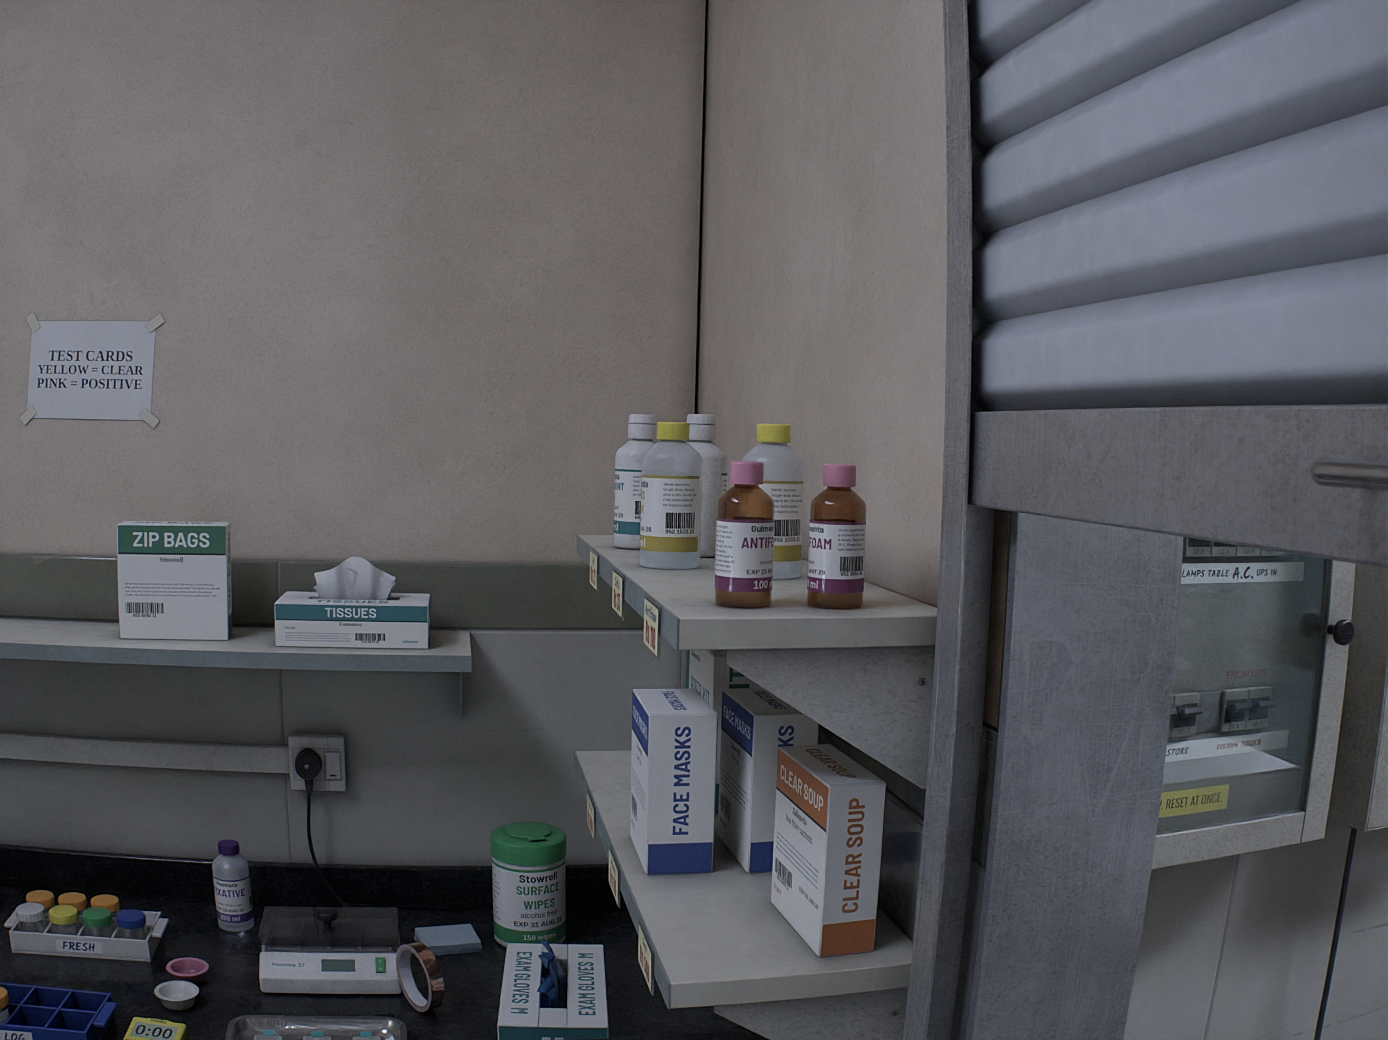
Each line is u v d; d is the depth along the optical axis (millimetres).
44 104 1551
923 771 845
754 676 815
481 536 1731
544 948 1452
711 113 1721
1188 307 515
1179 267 525
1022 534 742
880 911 947
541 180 1716
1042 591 747
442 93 1678
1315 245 425
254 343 1647
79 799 1620
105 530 1616
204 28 1596
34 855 1589
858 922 859
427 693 1722
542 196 1718
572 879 1761
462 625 1726
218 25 1600
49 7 1539
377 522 1699
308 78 1636
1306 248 432
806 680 823
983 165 731
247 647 1501
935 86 886
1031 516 742
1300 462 426
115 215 1590
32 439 1584
